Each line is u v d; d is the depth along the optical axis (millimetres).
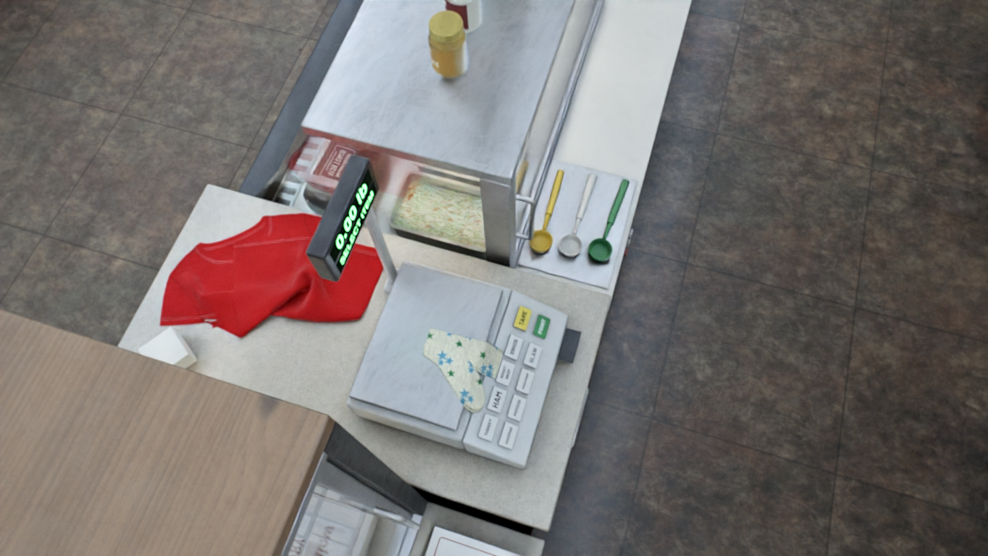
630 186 1842
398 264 1645
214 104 2981
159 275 1656
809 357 2436
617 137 1912
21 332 777
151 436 724
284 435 719
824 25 3036
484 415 1378
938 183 2698
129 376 751
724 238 2635
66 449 721
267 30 3140
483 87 1383
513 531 1507
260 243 1676
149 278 2653
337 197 1147
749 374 2418
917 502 2230
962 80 2891
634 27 2068
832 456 2297
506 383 1411
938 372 2398
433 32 1290
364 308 1596
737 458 2305
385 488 1082
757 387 2399
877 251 2591
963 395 2363
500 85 1384
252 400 735
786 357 2438
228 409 732
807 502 2241
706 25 3060
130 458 715
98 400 742
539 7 1463
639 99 1961
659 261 2606
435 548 1424
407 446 1471
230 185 2811
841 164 2748
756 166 2759
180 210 2771
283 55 3078
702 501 2254
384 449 1470
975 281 2529
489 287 1465
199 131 2926
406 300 1460
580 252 1769
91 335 2567
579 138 1915
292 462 708
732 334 2480
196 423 728
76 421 733
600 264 1753
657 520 2235
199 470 708
